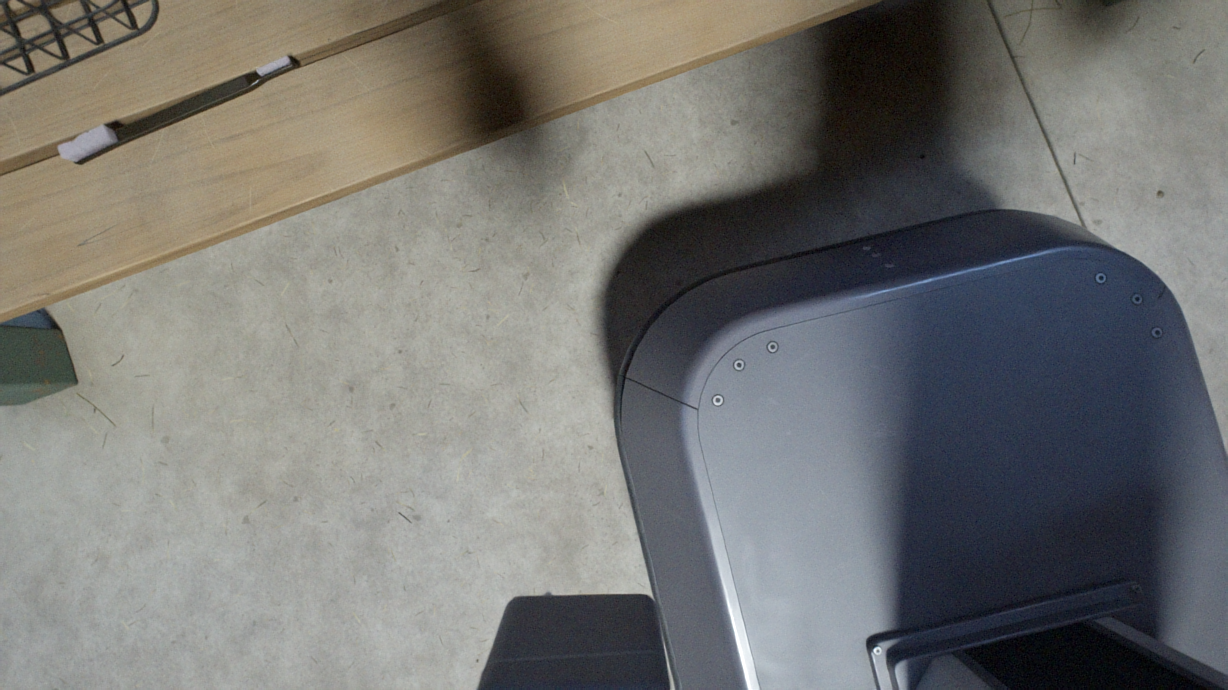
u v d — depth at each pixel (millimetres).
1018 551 407
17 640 668
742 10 460
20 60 464
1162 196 683
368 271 689
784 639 406
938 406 414
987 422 413
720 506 411
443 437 677
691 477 416
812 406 415
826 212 688
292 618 666
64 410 683
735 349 418
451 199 693
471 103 458
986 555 407
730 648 409
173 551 672
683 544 436
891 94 695
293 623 666
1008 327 417
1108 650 352
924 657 385
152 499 676
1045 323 417
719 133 694
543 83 459
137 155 459
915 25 700
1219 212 683
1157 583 405
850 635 405
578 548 668
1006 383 414
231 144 458
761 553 409
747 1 461
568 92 458
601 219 690
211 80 462
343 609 666
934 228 483
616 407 495
